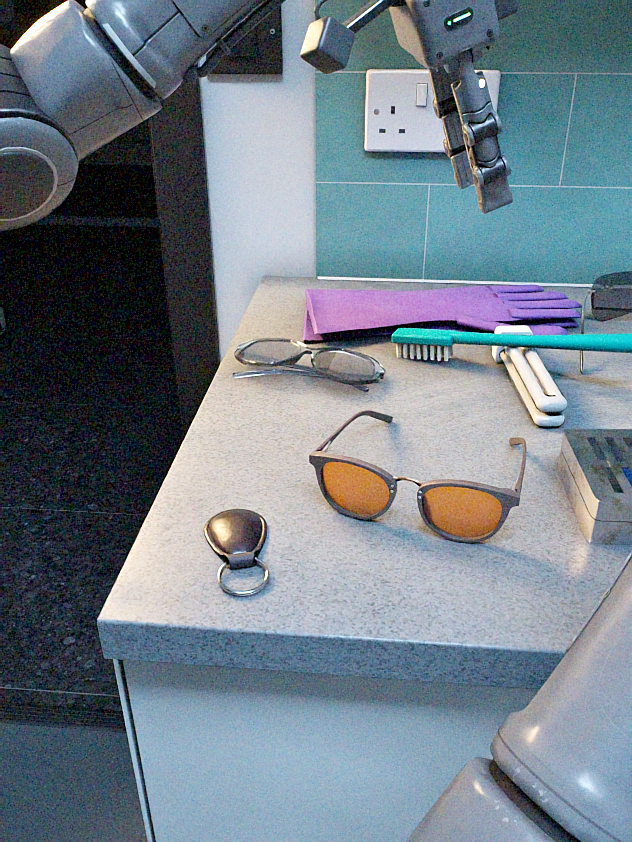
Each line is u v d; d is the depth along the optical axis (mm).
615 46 807
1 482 2201
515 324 817
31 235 4289
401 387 700
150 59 458
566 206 893
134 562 487
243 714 500
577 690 253
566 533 512
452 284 945
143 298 3516
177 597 459
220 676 484
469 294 857
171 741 521
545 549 497
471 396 685
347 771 519
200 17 458
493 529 495
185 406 1071
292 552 495
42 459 2309
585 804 235
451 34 479
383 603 454
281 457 596
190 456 598
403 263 944
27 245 4253
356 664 440
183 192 923
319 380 713
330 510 535
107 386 2734
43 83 452
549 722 254
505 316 805
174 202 930
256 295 913
